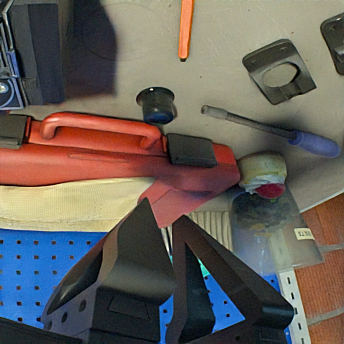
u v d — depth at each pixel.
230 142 0.394
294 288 0.749
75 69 0.240
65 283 0.099
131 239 0.089
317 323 0.770
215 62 0.255
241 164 0.435
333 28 0.221
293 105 0.330
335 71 0.278
